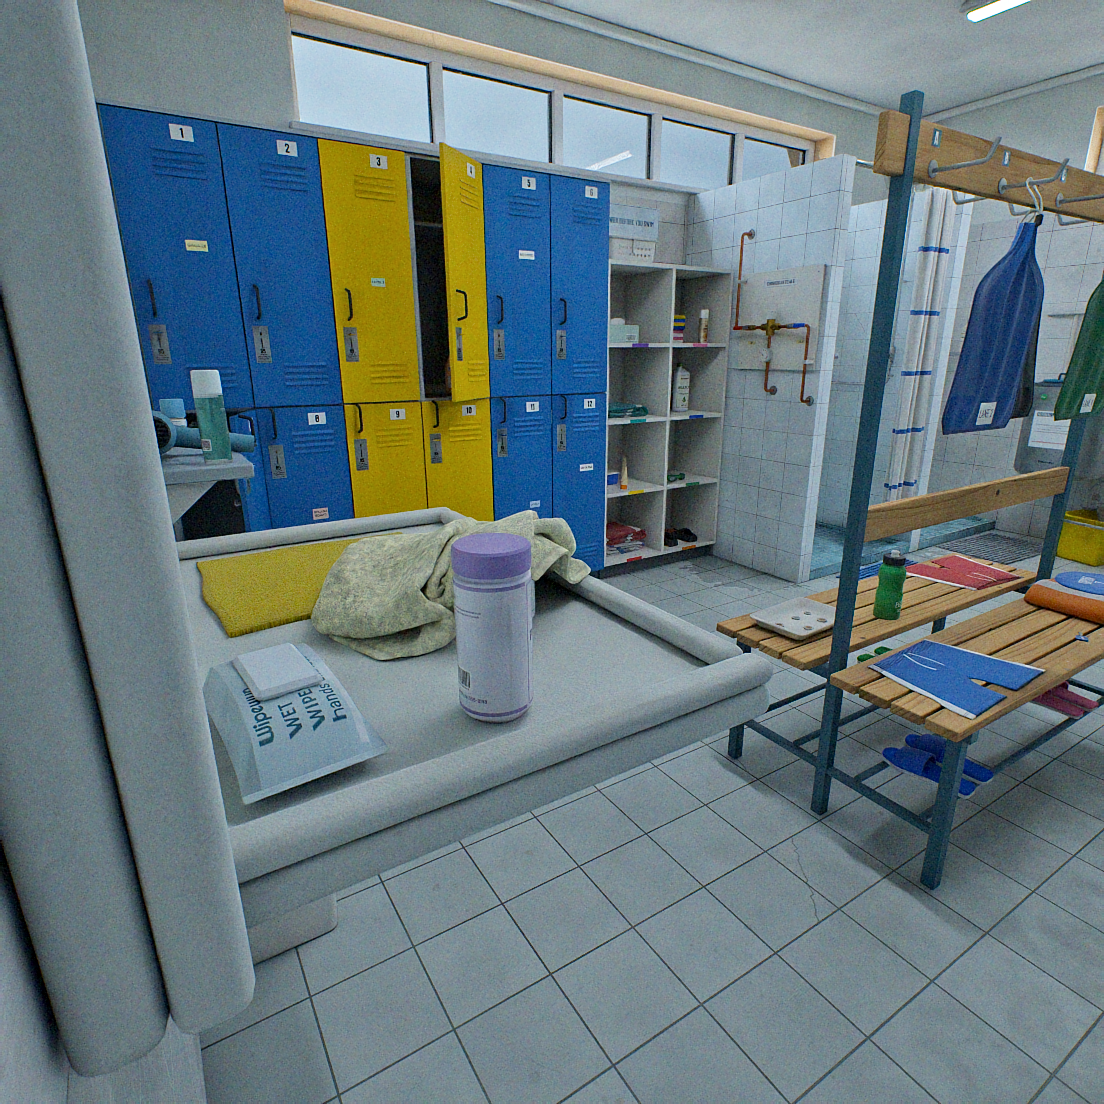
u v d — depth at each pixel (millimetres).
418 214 2829
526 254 2653
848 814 1690
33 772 269
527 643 529
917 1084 1068
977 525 4233
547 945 1322
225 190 2077
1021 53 3396
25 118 221
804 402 3101
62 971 295
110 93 2217
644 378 3466
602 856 1554
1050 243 3861
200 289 2096
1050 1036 1141
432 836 435
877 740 2010
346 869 406
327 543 1033
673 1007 1195
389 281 2397
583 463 3054
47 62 221
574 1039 1141
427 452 2635
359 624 670
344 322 2349
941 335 3517
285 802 447
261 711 464
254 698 476
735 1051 1120
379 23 2632
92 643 272
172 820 304
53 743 271
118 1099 424
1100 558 3585
